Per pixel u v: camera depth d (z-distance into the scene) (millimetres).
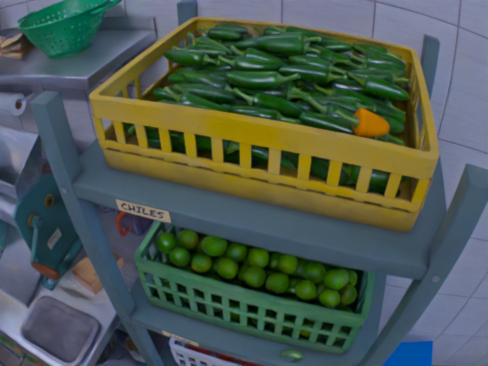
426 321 1264
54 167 539
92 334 828
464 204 337
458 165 833
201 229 507
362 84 544
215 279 758
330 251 451
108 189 539
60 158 519
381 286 848
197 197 522
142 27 888
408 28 683
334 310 634
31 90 1185
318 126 492
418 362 1149
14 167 906
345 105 505
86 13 712
